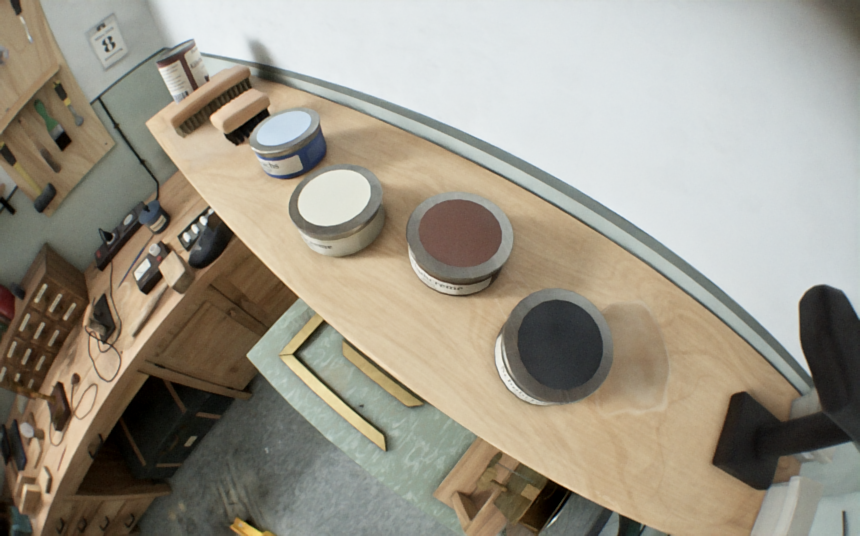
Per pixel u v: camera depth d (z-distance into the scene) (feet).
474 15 0.598
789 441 0.291
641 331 0.672
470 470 1.860
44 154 1.303
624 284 0.742
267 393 4.467
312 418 2.081
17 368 1.133
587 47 0.505
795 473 0.336
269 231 0.814
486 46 0.654
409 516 3.566
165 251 2.444
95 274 2.408
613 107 0.572
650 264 0.802
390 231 0.816
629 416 0.565
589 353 0.543
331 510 3.546
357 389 2.219
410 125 1.053
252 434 4.075
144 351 2.096
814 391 0.387
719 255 0.601
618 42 0.451
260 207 0.860
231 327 3.291
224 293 2.963
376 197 0.734
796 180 0.322
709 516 0.378
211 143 1.051
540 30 0.539
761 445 0.381
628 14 0.390
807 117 0.229
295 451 4.009
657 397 0.581
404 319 0.694
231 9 1.053
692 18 0.305
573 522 3.381
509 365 0.537
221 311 3.022
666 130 0.517
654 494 0.453
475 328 0.685
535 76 0.642
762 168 0.383
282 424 4.221
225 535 3.003
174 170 3.204
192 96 1.057
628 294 0.726
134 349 2.024
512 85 0.702
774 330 0.548
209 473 3.585
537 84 0.656
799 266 0.400
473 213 0.711
